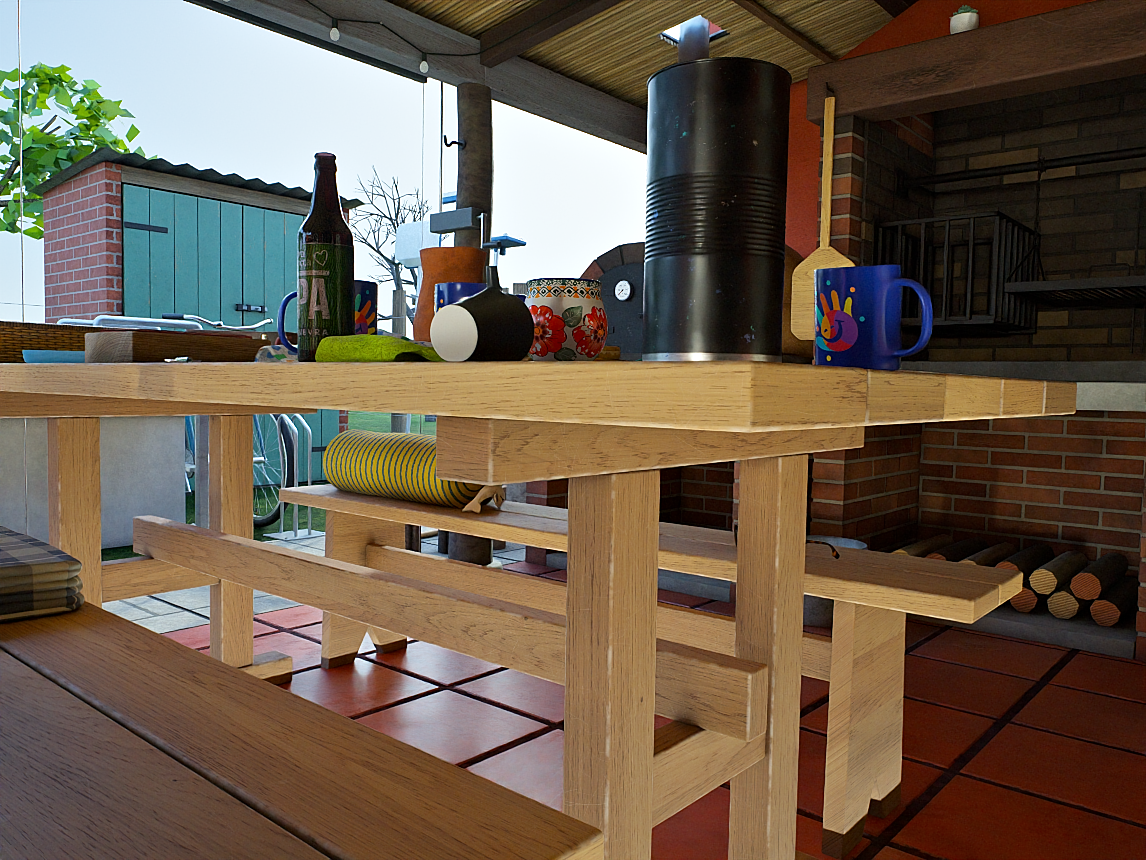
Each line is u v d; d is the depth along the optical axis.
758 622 1.141
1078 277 3.215
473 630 1.267
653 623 0.918
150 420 3.949
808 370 0.564
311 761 0.684
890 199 3.187
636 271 3.249
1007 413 0.920
